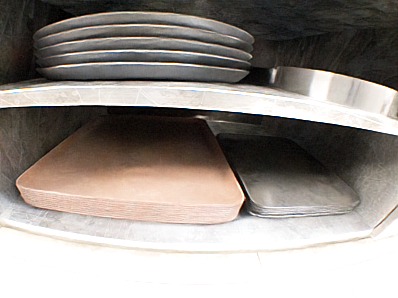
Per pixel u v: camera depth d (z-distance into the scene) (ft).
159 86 0.480
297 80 0.684
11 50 0.817
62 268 1.056
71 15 1.281
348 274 0.890
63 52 0.583
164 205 0.834
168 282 1.027
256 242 0.816
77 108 1.797
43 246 1.204
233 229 0.906
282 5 0.839
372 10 0.479
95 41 0.513
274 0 0.792
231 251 1.213
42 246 1.203
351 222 0.862
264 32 1.676
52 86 0.514
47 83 0.636
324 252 1.136
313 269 1.011
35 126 1.191
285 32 1.490
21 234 1.273
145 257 1.211
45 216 0.926
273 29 1.478
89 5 1.100
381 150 0.808
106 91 0.490
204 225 0.937
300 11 0.856
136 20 0.483
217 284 1.007
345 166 1.119
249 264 1.135
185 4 1.111
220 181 1.079
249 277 1.033
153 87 0.479
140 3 1.117
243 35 0.629
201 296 0.926
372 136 0.882
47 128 1.340
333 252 1.117
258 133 2.319
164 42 0.523
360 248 1.086
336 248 1.148
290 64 1.827
